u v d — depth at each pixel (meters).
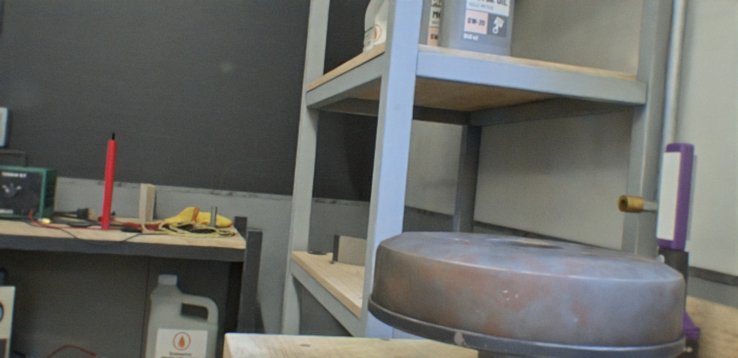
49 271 2.086
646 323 0.605
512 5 1.139
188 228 1.975
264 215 2.235
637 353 0.596
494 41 1.124
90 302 2.115
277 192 2.244
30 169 1.755
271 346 0.843
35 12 2.065
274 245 2.244
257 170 2.228
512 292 0.590
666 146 0.961
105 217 1.730
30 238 1.650
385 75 1.004
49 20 2.075
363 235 2.314
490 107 1.638
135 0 2.131
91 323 2.117
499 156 1.665
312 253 1.626
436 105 1.699
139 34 2.136
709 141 1.008
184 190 2.174
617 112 1.228
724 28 0.999
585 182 1.305
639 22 1.190
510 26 1.138
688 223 0.943
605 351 0.585
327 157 2.281
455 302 0.609
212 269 2.199
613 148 1.230
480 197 1.748
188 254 1.737
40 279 2.080
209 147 2.191
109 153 1.731
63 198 2.092
